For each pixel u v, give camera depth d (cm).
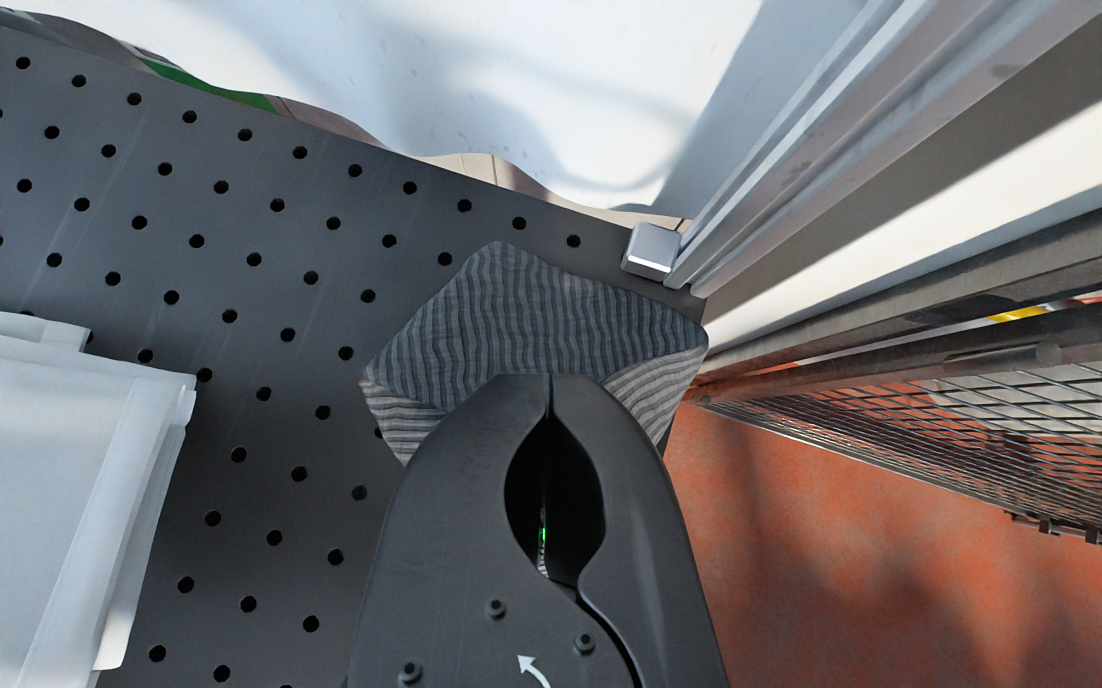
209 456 21.4
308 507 21.3
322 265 22.8
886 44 8.6
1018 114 25.6
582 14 13.2
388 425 21.5
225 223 22.8
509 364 21.2
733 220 15.7
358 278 22.8
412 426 21.6
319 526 21.2
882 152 11.0
